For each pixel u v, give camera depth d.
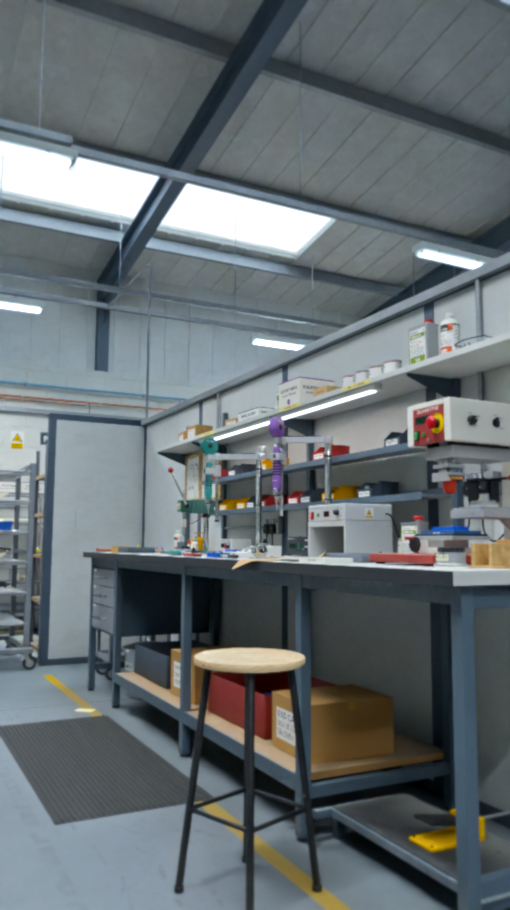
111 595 4.471
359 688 2.883
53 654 5.796
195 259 8.940
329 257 9.082
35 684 5.002
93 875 2.141
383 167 7.385
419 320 3.099
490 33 5.778
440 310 2.984
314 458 3.448
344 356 3.596
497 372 2.684
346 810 2.389
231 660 2.035
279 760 2.603
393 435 2.998
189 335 9.527
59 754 3.333
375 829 2.231
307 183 7.552
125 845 2.354
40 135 4.451
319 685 3.231
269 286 9.737
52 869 2.178
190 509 4.198
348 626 3.435
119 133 6.653
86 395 8.725
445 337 2.684
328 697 2.710
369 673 3.270
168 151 6.954
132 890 2.050
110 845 2.353
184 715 3.319
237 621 4.489
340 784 2.472
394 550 3.161
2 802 2.735
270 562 2.569
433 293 2.970
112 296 8.611
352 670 3.387
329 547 3.037
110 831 2.467
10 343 8.504
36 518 6.349
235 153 7.039
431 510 2.959
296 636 2.480
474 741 1.767
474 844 1.736
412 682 3.007
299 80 5.979
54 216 7.884
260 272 9.351
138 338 9.219
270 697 2.899
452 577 1.753
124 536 6.148
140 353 9.199
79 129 6.589
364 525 2.813
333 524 2.845
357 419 3.466
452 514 2.364
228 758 3.312
